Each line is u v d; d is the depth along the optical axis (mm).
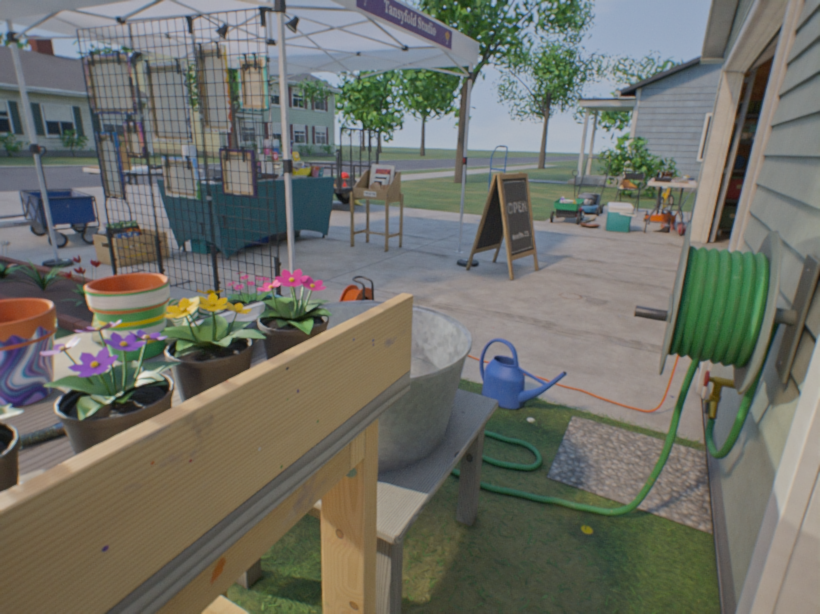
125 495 344
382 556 1007
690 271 1077
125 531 349
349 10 3093
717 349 1076
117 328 702
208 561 427
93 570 333
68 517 311
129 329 706
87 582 331
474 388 2391
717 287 1052
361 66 5519
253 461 456
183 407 387
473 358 2728
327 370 537
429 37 3931
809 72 1484
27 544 293
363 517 760
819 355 896
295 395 495
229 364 554
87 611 334
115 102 3594
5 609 289
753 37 4204
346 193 9470
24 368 588
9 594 289
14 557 288
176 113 3320
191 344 530
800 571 951
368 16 3191
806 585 953
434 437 1168
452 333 1351
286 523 578
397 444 1090
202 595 476
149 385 457
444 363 1376
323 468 629
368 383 624
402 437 1086
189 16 3004
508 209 4348
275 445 480
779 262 976
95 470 321
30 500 290
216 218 4517
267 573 1336
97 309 689
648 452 1925
